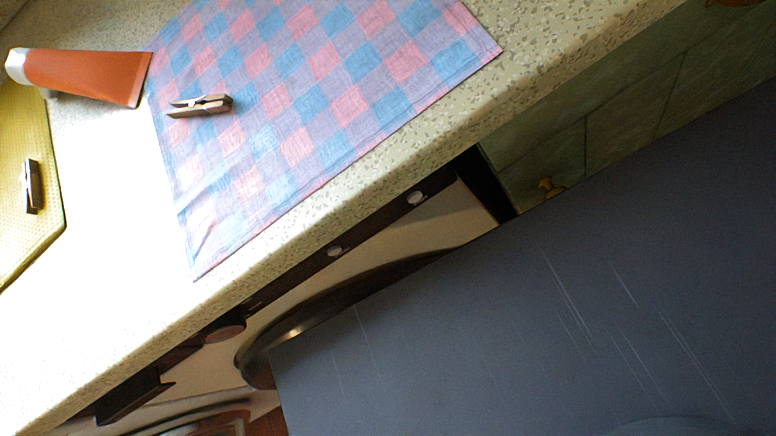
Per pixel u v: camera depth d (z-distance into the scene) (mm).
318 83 312
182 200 348
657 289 242
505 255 285
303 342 338
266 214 303
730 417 215
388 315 312
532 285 273
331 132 295
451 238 594
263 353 571
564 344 256
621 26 237
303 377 330
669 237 246
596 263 259
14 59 422
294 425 323
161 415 734
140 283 347
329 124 298
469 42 264
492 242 291
